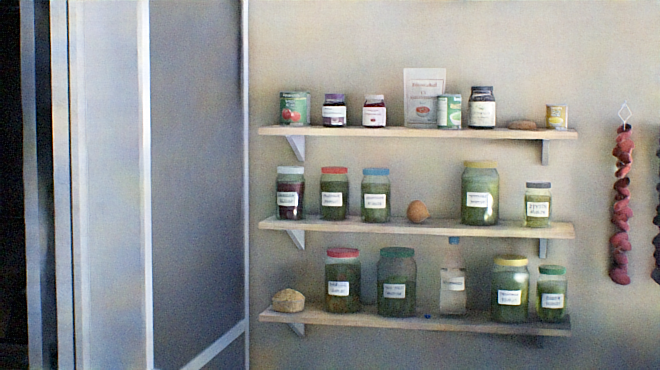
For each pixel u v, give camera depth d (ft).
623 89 10.639
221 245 10.422
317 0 11.176
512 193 10.968
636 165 10.688
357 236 11.346
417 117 10.662
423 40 10.994
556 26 10.709
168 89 8.807
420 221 10.731
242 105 11.046
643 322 10.830
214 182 10.408
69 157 8.425
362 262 11.363
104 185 8.578
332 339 11.517
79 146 8.422
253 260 11.608
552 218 10.911
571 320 10.976
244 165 11.117
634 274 10.800
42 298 9.170
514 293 10.460
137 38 8.153
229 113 10.860
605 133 10.718
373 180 11.249
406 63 11.054
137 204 8.537
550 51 10.746
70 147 8.415
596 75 10.678
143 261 8.327
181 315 9.517
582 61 10.692
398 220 10.967
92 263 8.669
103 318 8.699
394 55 11.070
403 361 11.382
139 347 8.660
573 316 10.968
